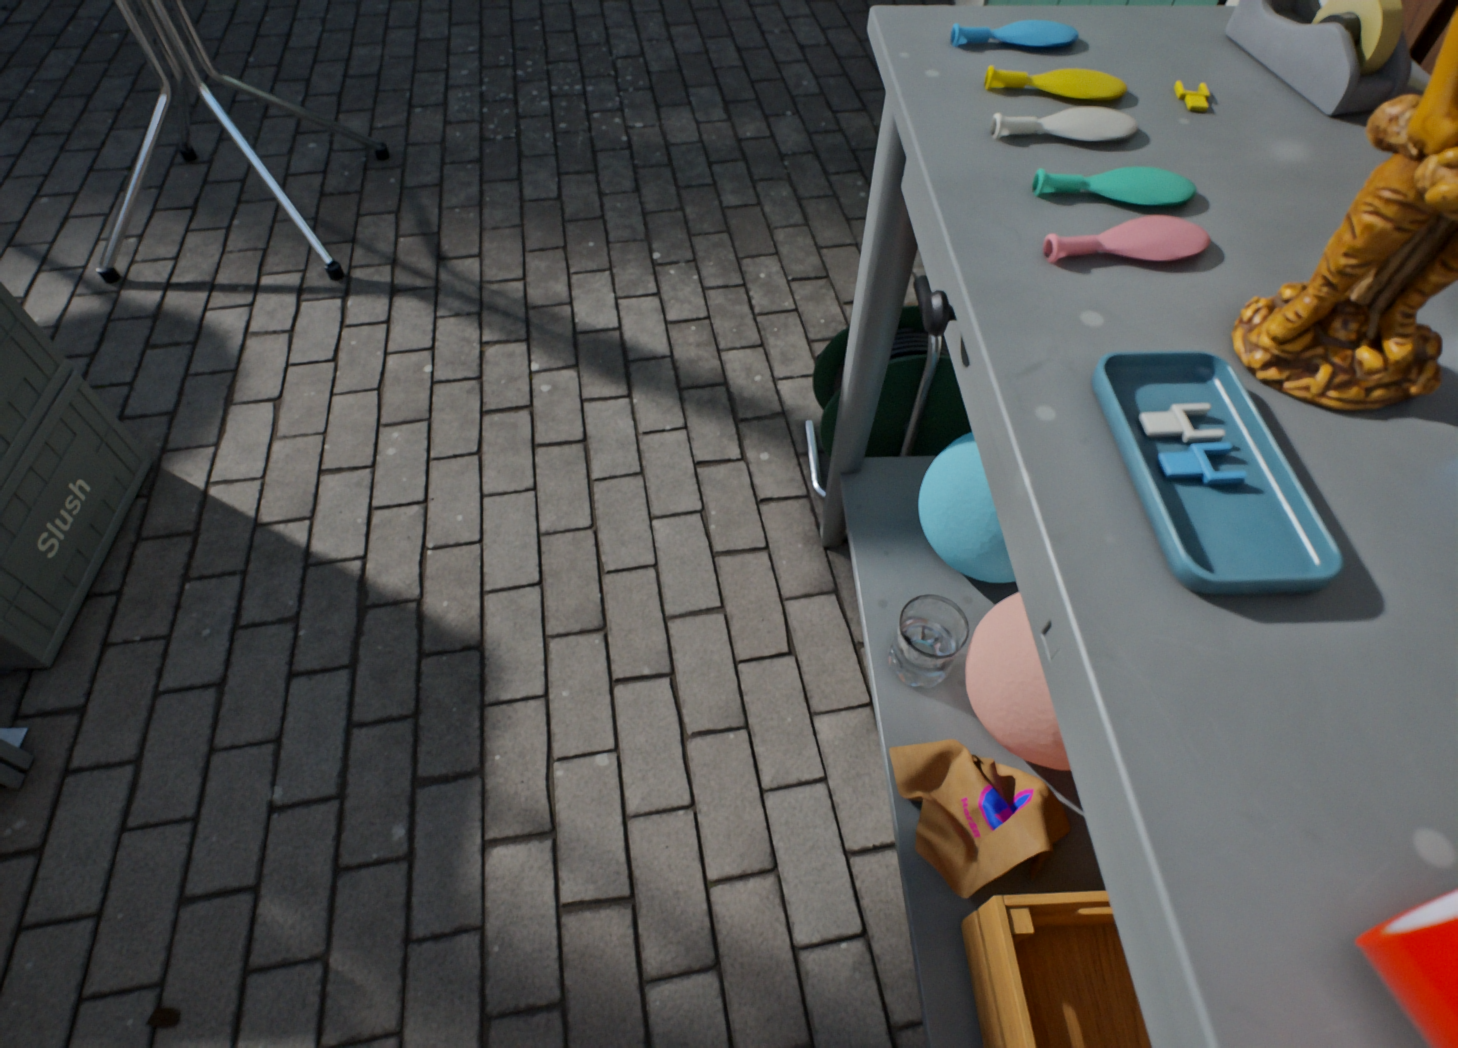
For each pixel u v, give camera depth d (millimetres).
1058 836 878
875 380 1036
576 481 1428
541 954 989
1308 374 447
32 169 1975
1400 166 380
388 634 1243
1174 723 337
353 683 1199
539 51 2382
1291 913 294
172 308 1681
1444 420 443
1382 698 345
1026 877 863
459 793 1102
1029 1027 672
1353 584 379
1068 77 645
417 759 1129
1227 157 599
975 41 697
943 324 592
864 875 1049
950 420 1280
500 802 1096
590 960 986
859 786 1117
